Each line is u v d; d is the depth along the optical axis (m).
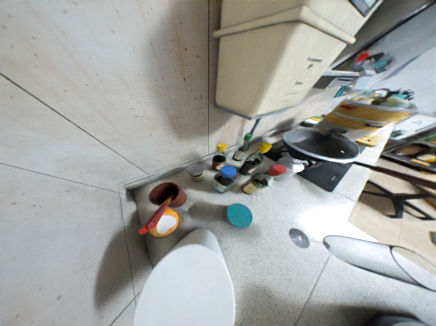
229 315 0.100
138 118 0.220
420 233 0.941
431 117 1.273
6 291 0.092
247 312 0.205
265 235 0.302
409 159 1.583
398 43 0.237
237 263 0.257
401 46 0.263
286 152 0.602
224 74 0.192
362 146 0.683
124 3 0.117
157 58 0.165
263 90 0.159
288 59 0.130
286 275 0.244
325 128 0.611
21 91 0.127
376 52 0.239
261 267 0.253
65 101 0.151
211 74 0.226
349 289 0.232
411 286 0.238
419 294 0.230
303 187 0.432
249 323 0.196
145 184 0.412
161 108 0.228
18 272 0.102
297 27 0.105
